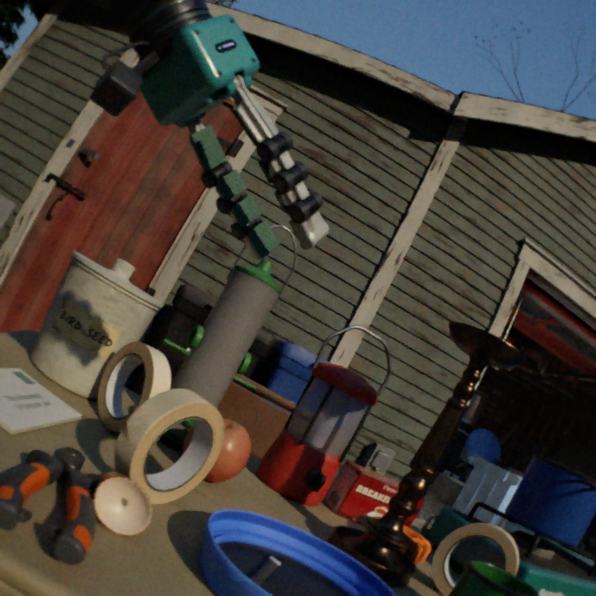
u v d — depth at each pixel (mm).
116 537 305
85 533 242
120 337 589
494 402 10712
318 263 2779
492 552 598
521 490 692
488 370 10610
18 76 2483
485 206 3005
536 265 3023
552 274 3047
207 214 2656
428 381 2875
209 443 443
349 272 2815
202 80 297
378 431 2800
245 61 312
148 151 2630
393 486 724
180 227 2647
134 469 371
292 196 341
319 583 403
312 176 2805
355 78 2877
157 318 2603
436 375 2882
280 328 2726
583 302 3092
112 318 574
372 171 2868
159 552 321
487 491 5535
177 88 315
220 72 297
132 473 370
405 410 2834
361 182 2851
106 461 433
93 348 568
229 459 529
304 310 2752
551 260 3027
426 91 2754
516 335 10404
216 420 437
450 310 2921
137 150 2618
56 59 2539
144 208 2614
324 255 2795
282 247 2754
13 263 2454
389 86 2928
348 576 419
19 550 216
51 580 211
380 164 2877
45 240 2497
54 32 2536
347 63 2669
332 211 2813
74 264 580
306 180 2792
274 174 334
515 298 2983
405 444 2827
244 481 636
